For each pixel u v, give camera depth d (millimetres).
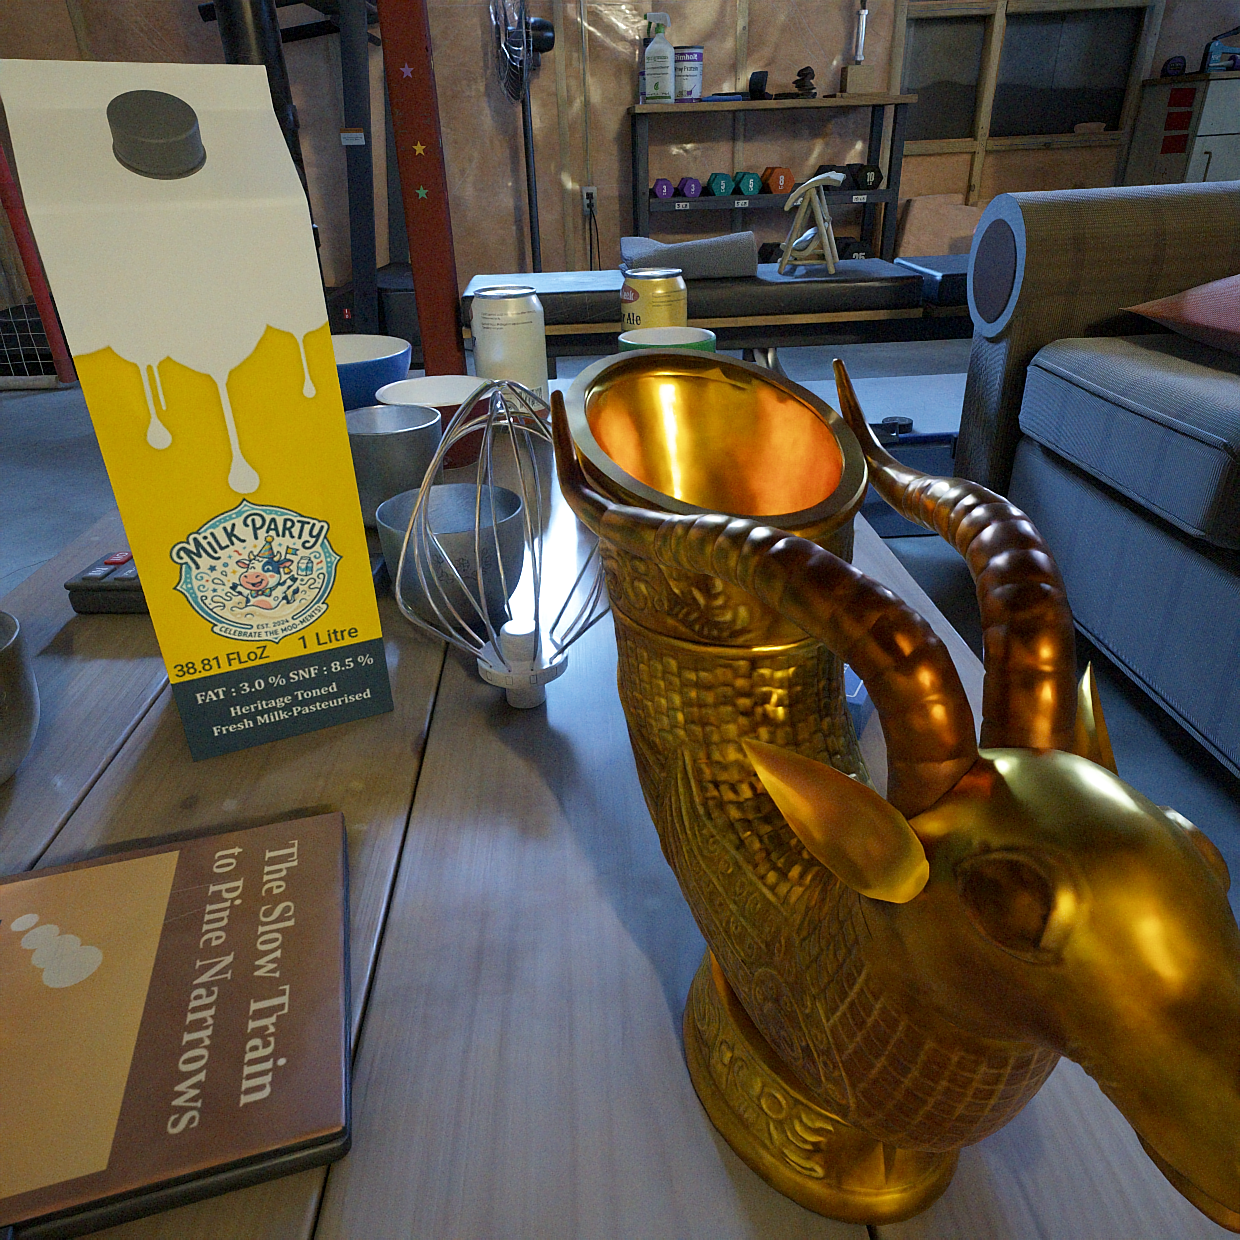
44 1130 248
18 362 3036
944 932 158
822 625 169
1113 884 138
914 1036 176
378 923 327
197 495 370
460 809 380
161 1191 239
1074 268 1309
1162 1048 131
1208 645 1001
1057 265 1307
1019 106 3907
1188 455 996
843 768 251
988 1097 180
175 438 358
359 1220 238
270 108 366
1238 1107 124
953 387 2801
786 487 290
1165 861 139
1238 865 991
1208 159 3493
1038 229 1299
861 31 3498
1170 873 139
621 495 236
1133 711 1249
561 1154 251
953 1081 178
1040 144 3872
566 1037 283
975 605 1536
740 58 3663
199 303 344
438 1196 243
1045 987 142
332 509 395
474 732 429
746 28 3620
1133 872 138
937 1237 231
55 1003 284
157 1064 264
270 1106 251
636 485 237
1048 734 168
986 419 1454
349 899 337
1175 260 1314
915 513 220
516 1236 233
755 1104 245
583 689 460
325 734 431
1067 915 138
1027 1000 147
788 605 173
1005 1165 246
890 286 1718
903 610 165
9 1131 249
